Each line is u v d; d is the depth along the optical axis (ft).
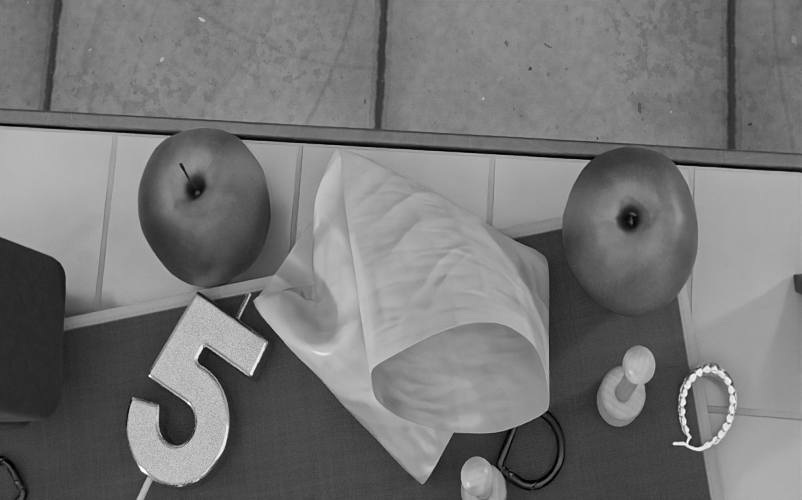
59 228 1.936
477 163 1.890
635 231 1.652
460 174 1.889
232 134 1.808
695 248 1.683
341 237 1.730
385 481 1.802
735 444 1.776
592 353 1.807
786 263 1.817
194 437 1.801
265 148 1.927
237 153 1.760
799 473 1.760
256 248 1.791
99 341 1.884
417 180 1.894
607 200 1.660
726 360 1.799
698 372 1.772
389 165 1.903
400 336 1.561
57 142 1.963
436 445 1.747
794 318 1.801
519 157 1.885
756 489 1.762
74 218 1.937
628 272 1.645
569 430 1.790
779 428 1.774
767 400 1.783
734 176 1.848
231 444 1.823
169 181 1.731
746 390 1.789
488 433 1.801
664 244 1.637
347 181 1.719
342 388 1.742
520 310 1.600
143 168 1.941
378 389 1.633
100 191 1.941
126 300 1.904
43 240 1.935
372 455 1.811
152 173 1.744
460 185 1.886
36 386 1.708
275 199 1.911
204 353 1.842
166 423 1.847
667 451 1.771
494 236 1.727
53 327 1.754
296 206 1.905
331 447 1.819
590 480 1.774
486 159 1.890
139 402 1.819
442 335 1.734
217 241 1.728
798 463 1.763
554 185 1.872
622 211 1.669
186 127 1.945
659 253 1.637
